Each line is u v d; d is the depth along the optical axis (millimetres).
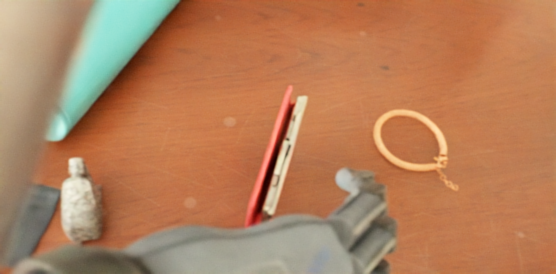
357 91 480
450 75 508
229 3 533
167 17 509
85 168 351
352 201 201
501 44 547
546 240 408
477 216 413
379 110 469
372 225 216
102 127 421
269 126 443
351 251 194
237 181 406
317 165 424
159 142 419
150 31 453
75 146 407
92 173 394
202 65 476
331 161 428
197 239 156
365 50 515
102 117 427
